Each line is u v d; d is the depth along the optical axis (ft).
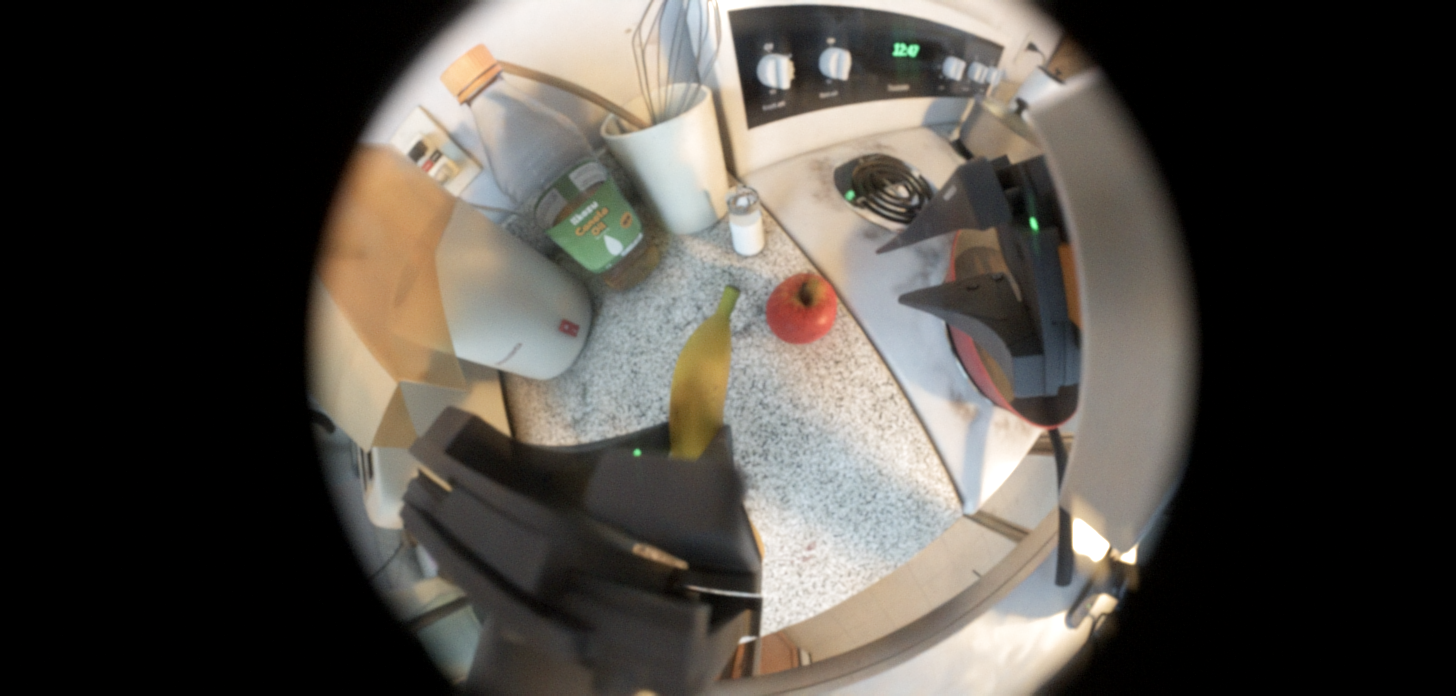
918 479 0.702
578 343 0.846
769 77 0.626
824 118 0.933
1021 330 0.222
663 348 0.878
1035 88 0.642
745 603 0.219
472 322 0.437
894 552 0.645
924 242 0.927
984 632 0.379
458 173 0.450
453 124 0.311
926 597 2.649
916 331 0.839
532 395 0.878
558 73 0.429
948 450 0.727
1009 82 1.014
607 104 0.499
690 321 0.894
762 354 0.846
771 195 1.034
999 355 0.258
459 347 0.443
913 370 0.808
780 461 0.760
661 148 0.574
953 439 0.734
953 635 0.407
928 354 0.816
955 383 0.781
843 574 0.643
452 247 0.327
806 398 0.801
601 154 0.785
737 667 1.347
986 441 0.714
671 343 0.880
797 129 0.946
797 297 0.686
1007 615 0.380
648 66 0.583
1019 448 0.684
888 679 0.385
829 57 0.606
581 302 0.846
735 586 0.165
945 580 2.689
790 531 0.700
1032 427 0.694
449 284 0.343
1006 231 0.220
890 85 0.822
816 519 0.704
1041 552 0.455
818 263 0.936
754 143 0.935
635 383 0.855
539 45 0.302
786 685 0.475
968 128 0.952
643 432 0.368
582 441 0.817
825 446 0.760
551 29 0.277
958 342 0.727
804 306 0.692
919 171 1.031
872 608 2.732
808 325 0.674
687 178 0.714
